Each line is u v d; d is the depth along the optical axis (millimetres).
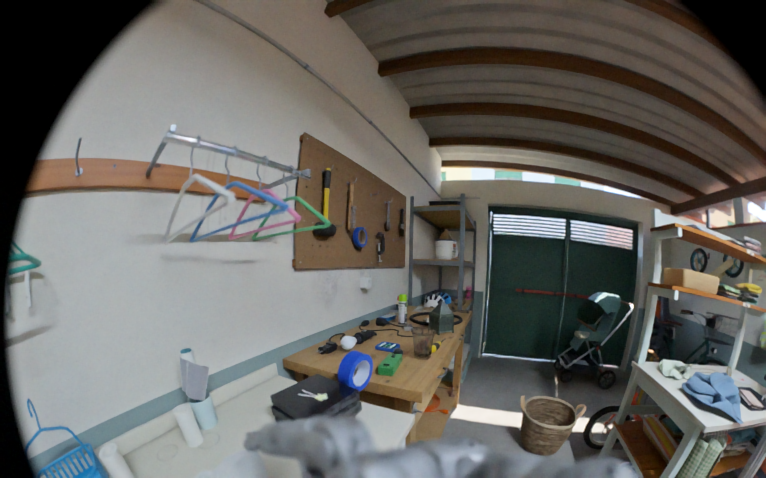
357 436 196
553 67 775
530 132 1820
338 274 1170
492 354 3392
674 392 577
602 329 2341
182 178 360
